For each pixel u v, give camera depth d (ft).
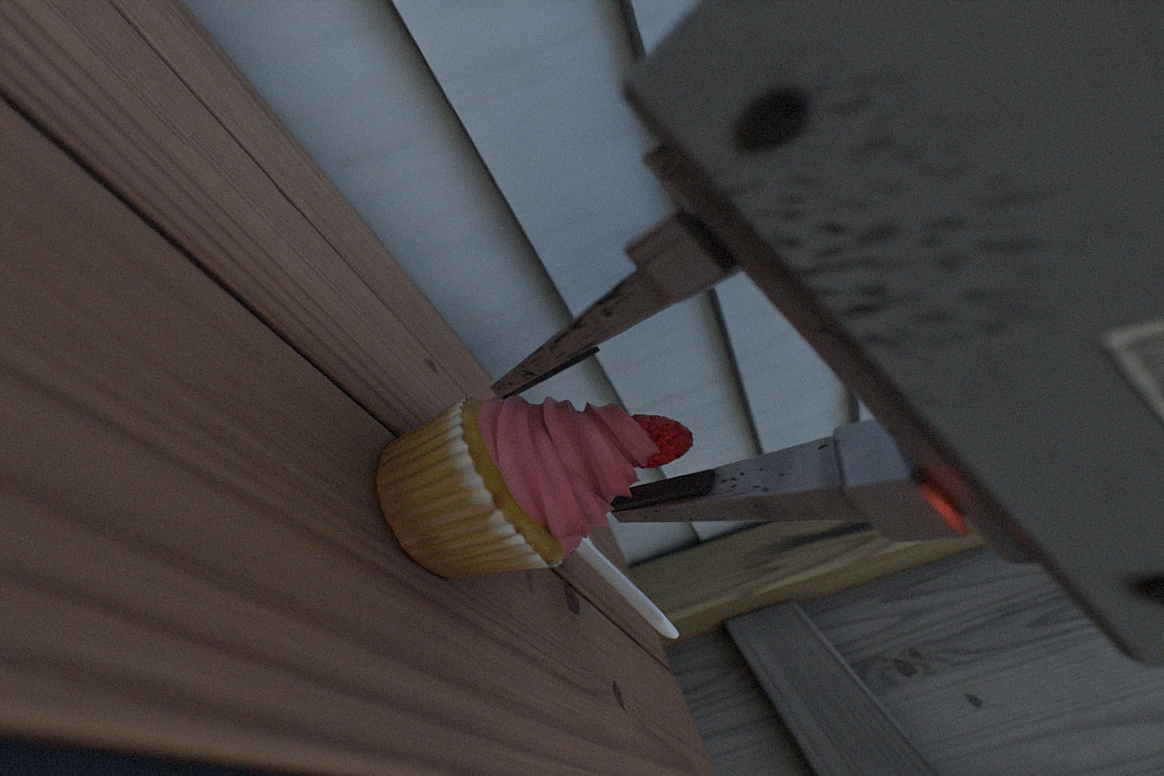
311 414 0.293
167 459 0.183
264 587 0.190
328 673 0.194
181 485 0.182
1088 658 1.169
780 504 0.267
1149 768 0.972
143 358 0.201
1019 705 1.134
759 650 1.378
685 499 0.322
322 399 0.315
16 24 0.253
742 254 0.207
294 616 0.195
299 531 0.225
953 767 1.075
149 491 0.169
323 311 0.401
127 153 0.277
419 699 0.233
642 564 1.679
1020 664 1.206
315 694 0.182
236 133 0.459
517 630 0.383
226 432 0.220
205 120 0.409
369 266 0.620
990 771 1.049
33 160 0.209
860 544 1.444
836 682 1.233
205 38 0.547
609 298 0.250
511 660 0.343
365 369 0.410
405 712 0.220
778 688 1.268
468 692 0.273
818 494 0.248
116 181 0.255
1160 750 0.989
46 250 0.189
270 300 0.329
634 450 0.329
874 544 1.428
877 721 1.128
